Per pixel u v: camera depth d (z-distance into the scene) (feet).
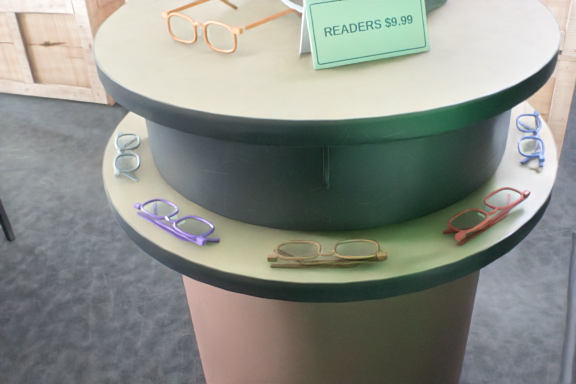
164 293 6.230
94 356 5.579
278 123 2.041
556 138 7.459
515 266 6.286
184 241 2.556
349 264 2.379
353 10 2.329
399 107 2.065
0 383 5.338
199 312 3.346
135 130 3.361
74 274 6.523
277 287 2.354
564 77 6.995
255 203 2.485
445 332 3.194
